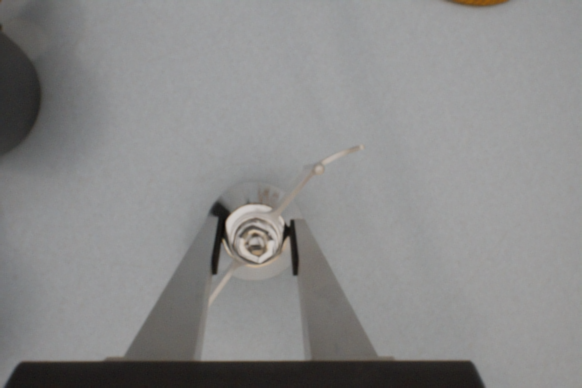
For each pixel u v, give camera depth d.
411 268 0.286
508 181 0.289
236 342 0.278
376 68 0.278
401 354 0.288
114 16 0.263
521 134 0.288
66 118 0.263
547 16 0.286
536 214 0.291
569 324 0.297
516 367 0.295
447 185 0.285
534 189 0.291
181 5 0.266
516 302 0.293
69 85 0.262
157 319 0.155
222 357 0.277
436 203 0.285
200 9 0.267
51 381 0.109
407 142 0.282
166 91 0.267
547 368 0.297
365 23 0.276
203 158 0.271
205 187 0.272
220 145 0.271
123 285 0.270
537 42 0.286
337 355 0.145
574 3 0.287
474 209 0.288
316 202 0.278
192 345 0.146
